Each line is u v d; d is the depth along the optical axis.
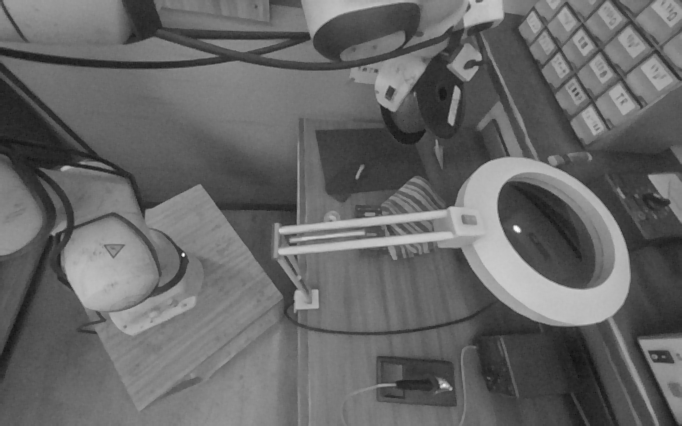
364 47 0.293
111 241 0.406
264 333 1.273
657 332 0.338
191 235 0.808
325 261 0.687
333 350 0.604
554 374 0.567
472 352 0.651
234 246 0.815
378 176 0.822
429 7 0.274
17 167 0.302
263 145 1.054
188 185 1.267
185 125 0.937
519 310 0.274
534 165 0.330
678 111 0.394
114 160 1.076
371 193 0.797
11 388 1.050
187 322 0.711
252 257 0.809
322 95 0.862
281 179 1.272
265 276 0.792
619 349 0.325
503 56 0.547
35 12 0.160
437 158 0.889
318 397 0.562
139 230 0.438
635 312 0.345
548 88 0.525
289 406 1.170
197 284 0.735
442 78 0.542
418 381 0.502
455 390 0.610
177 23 0.649
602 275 0.289
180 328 0.702
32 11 0.159
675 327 0.345
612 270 0.283
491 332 0.680
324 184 0.783
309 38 0.327
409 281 0.701
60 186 0.349
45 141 0.884
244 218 1.496
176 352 0.679
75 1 0.164
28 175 0.310
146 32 0.195
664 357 0.294
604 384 0.608
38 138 0.862
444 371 0.612
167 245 0.566
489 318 0.694
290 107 0.896
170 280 0.619
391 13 0.263
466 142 0.952
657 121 0.411
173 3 0.599
